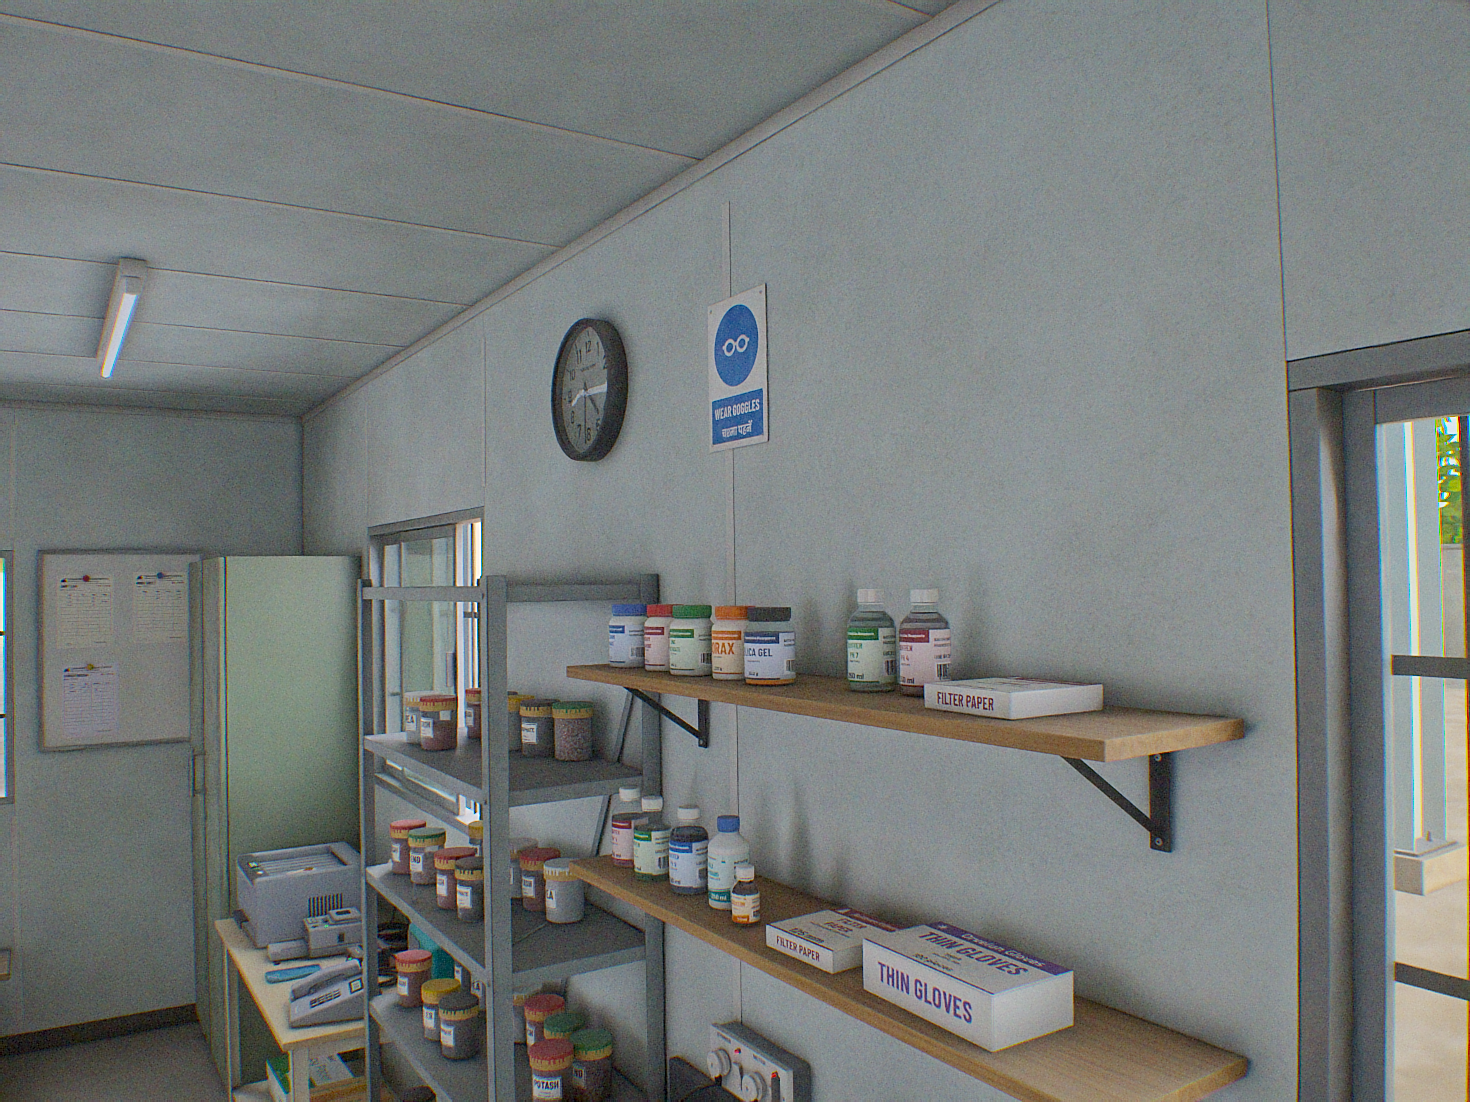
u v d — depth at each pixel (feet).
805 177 5.580
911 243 4.909
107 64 4.992
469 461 9.795
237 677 12.141
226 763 13.315
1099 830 4.032
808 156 5.559
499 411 9.177
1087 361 4.089
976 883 4.558
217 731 12.195
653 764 6.774
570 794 6.478
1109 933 3.987
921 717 3.779
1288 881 3.407
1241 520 3.559
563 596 6.496
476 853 8.372
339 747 12.727
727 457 6.184
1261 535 3.499
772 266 5.826
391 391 11.936
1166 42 3.784
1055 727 3.421
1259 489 3.505
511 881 7.730
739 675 5.202
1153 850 3.833
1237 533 3.571
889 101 5.032
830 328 5.405
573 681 7.919
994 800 4.477
